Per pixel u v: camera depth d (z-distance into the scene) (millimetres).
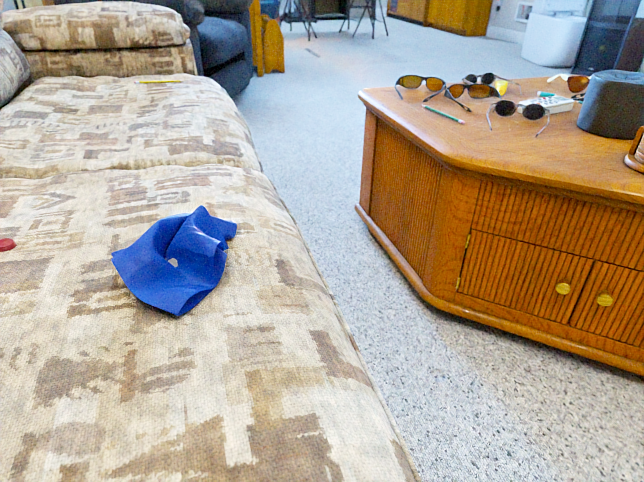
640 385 1013
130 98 1370
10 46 1378
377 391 528
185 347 489
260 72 3517
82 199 800
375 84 3386
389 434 457
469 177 965
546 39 3958
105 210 757
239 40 2596
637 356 980
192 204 773
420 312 1211
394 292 1281
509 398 978
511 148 965
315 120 2617
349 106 2875
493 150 954
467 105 1245
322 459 392
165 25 1624
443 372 1036
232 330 516
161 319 531
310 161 2092
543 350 1100
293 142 2302
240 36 2622
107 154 987
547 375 1034
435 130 1059
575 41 3791
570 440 894
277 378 461
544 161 906
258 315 546
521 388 1001
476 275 1075
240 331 515
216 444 394
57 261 631
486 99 1301
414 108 1212
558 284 957
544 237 952
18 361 476
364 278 1335
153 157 982
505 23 5291
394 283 1317
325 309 606
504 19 5297
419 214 1179
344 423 432
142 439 397
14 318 527
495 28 5451
